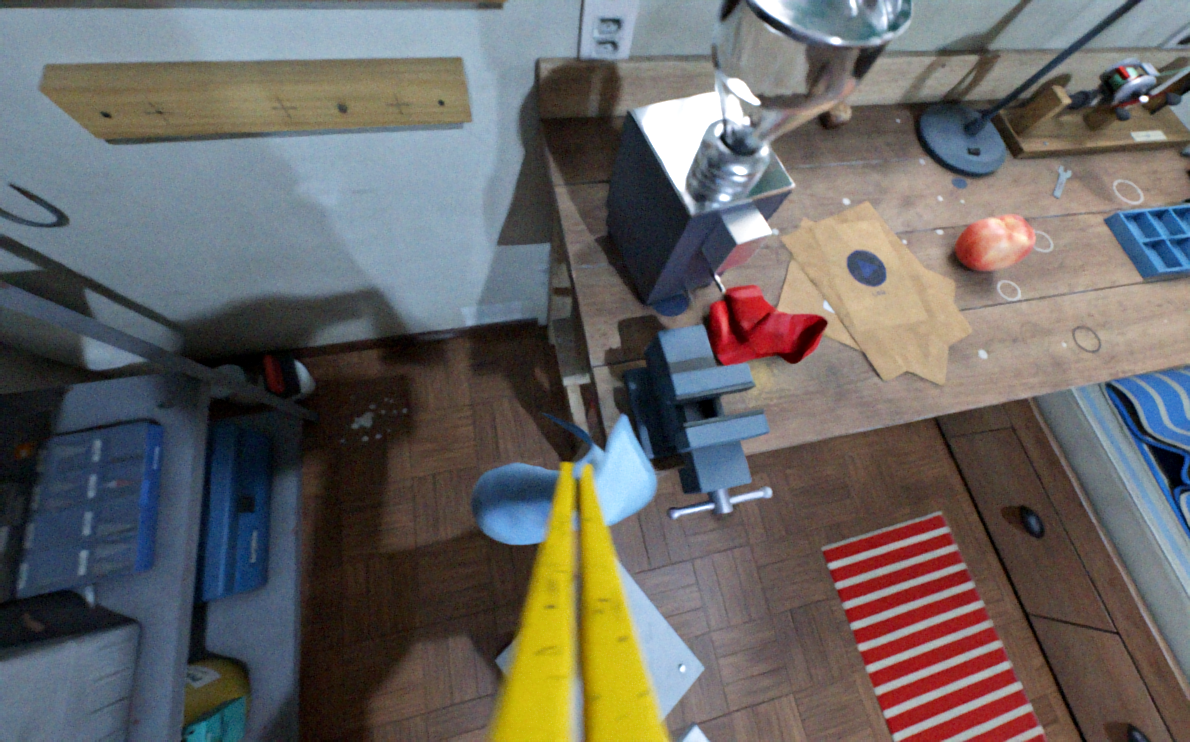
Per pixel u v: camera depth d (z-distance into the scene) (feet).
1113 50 2.603
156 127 1.812
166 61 1.710
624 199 1.705
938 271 2.221
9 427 2.583
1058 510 4.066
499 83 2.073
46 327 2.757
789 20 0.833
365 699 3.615
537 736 0.228
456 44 1.865
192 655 3.266
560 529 0.372
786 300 2.034
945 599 4.472
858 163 2.433
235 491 3.252
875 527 4.655
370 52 1.827
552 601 0.305
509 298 4.193
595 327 1.871
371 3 1.661
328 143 2.198
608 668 0.263
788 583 4.348
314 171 2.344
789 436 1.810
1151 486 3.634
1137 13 2.428
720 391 1.385
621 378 1.806
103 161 2.053
